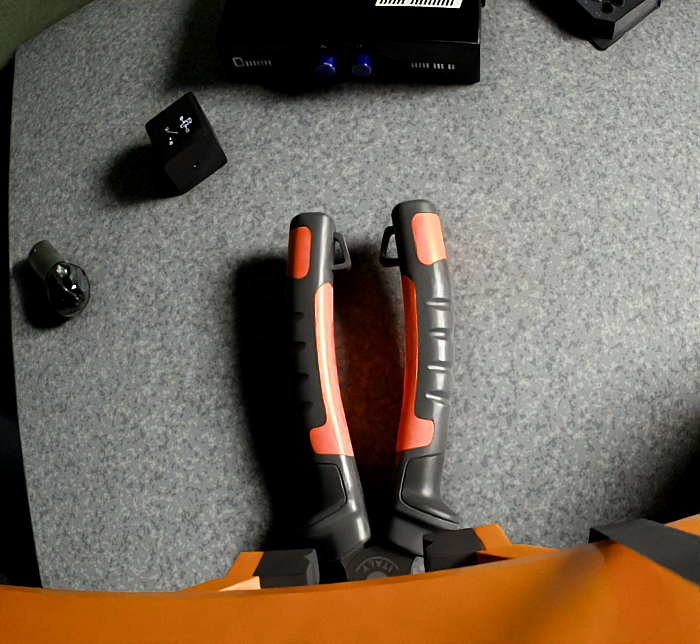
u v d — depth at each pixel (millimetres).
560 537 244
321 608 63
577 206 279
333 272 271
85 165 334
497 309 274
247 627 60
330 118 313
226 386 286
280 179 308
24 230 331
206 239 307
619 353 259
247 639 57
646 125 284
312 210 301
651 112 285
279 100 321
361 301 285
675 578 53
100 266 314
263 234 302
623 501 243
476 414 264
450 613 58
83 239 321
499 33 311
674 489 240
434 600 62
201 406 285
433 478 241
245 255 301
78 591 73
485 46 310
